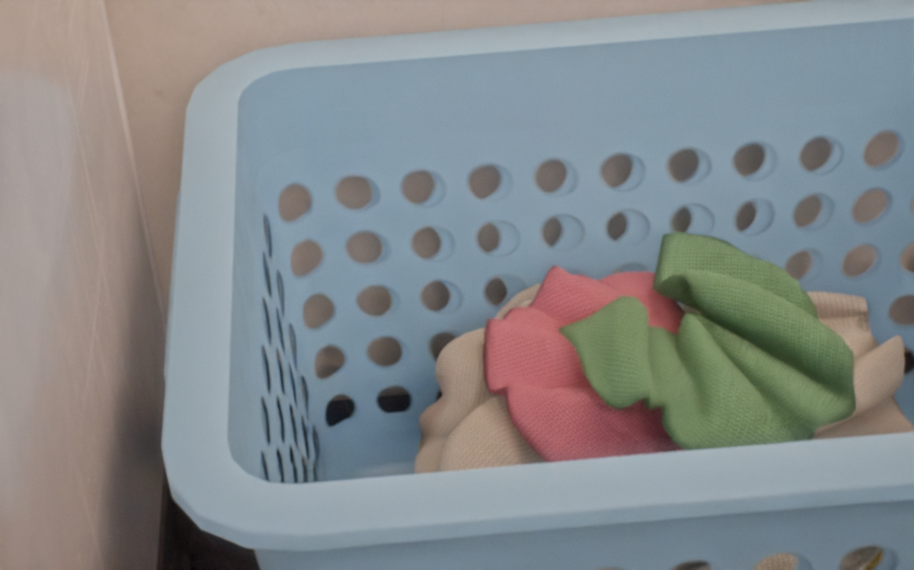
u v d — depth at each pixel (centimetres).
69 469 53.8
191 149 70.9
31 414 49.0
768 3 79.4
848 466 55.7
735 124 78.3
